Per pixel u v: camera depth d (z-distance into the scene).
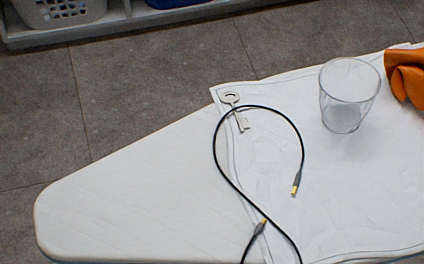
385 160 0.987
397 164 0.983
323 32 2.446
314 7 2.529
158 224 0.915
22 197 1.986
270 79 1.087
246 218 0.923
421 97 1.012
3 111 2.188
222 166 0.977
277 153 0.993
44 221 0.916
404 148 1.002
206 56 2.362
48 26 2.269
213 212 0.928
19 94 2.234
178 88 2.265
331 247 0.896
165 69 2.319
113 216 0.922
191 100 2.232
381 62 1.112
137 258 0.885
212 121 1.030
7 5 2.352
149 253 0.887
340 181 0.963
